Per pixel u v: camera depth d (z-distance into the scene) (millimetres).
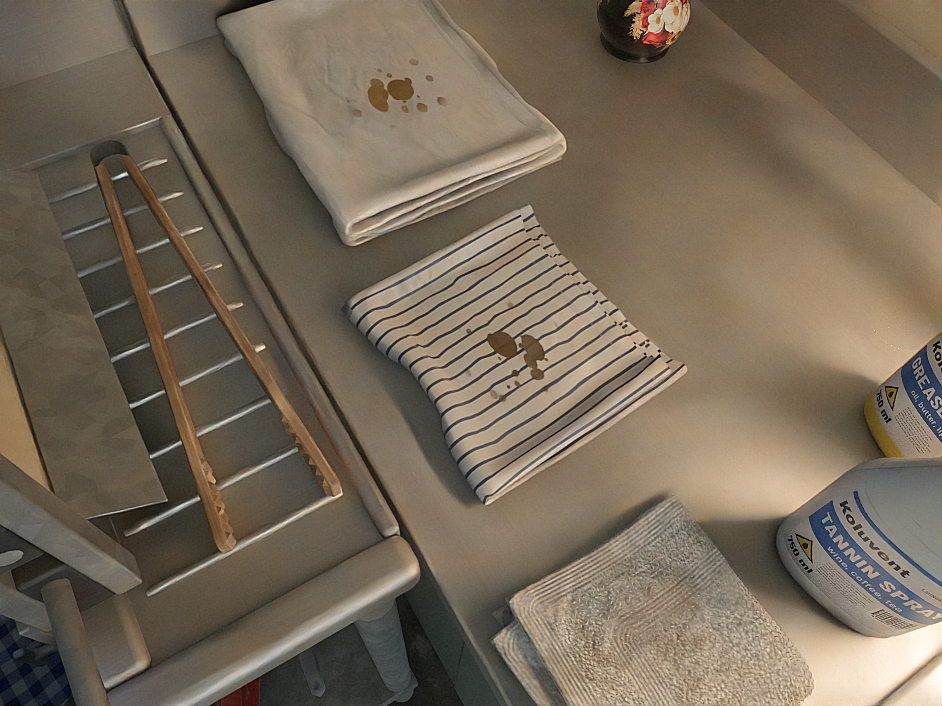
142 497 438
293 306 599
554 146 678
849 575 444
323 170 626
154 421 531
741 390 577
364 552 482
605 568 478
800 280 636
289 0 744
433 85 689
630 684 445
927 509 377
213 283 596
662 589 475
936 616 415
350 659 1088
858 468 430
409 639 1299
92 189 642
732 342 600
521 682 447
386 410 555
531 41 787
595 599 470
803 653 477
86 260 602
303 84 689
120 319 574
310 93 686
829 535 442
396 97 673
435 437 545
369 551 482
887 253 656
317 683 1006
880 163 715
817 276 639
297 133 646
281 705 1052
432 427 549
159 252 610
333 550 489
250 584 476
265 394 546
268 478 513
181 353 561
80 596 432
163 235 619
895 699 453
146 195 609
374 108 670
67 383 464
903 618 434
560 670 445
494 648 471
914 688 457
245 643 448
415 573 480
